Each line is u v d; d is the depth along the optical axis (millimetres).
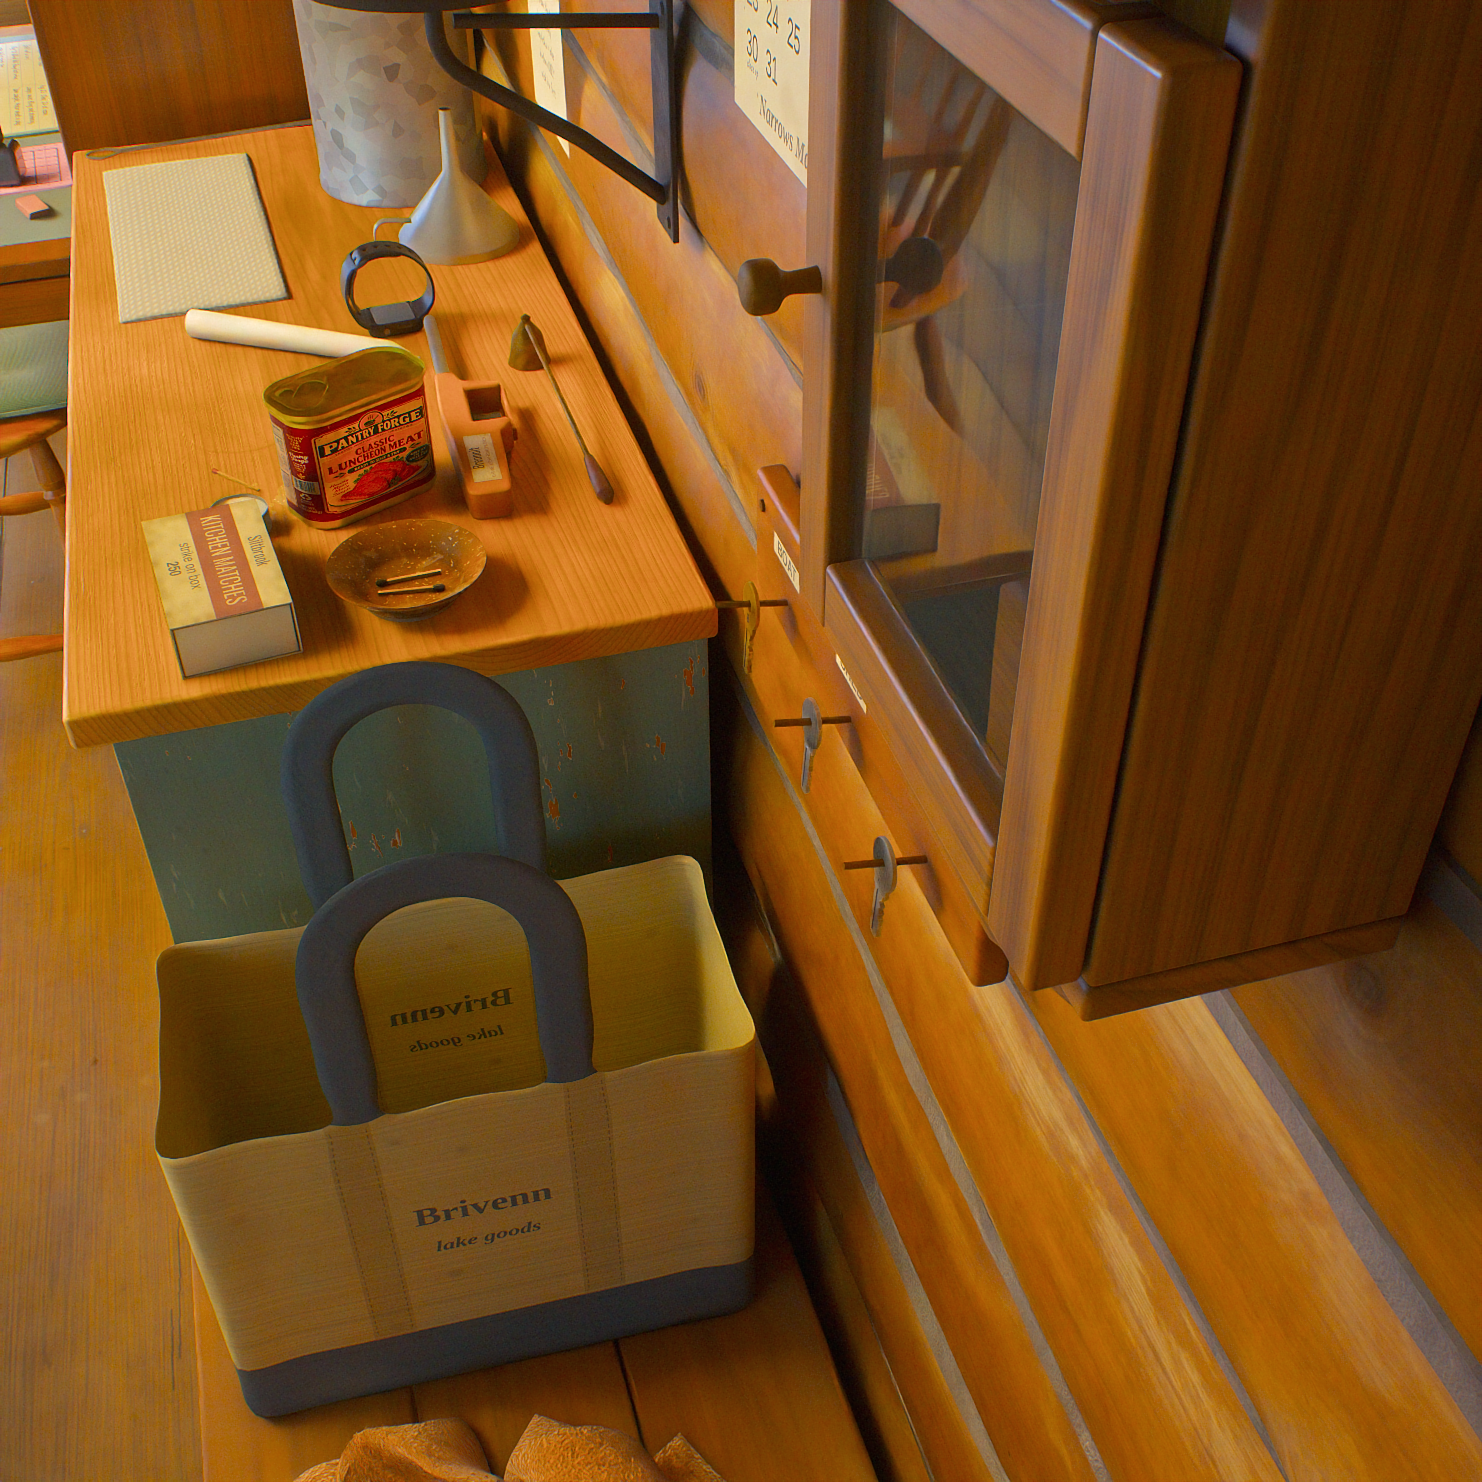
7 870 2129
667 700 1082
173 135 1666
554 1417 1081
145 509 1119
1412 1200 437
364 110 1438
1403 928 423
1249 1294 535
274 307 1344
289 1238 974
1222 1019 537
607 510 1113
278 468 1157
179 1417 1573
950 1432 934
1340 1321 487
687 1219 1058
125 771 1001
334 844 1004
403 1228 994
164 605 973
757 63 741
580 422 1201
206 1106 1108
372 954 1067
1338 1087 460
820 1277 1175
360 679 936
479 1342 1085
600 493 1113
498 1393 1094
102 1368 1611
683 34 943
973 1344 841
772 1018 1167
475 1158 970
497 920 1076
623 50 1059
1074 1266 682
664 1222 1054
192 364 1272
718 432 996
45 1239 1720
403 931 1062
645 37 1005
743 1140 1018
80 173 1558
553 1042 925
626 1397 1092
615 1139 990
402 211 1485
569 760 1090
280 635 986
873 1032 939
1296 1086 494
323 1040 880
